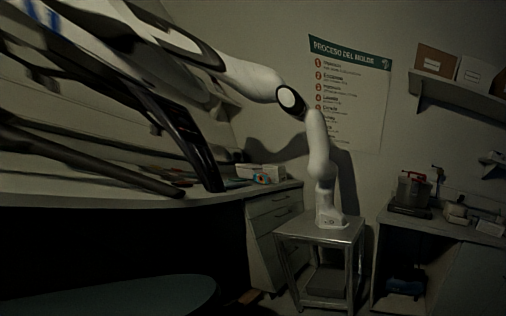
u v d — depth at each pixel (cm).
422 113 92.1
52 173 40.7
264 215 82.9
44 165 43.5
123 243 63.3
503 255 88.6
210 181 53.5
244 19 68.2
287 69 75.8
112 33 39.1
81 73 44.2
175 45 41.1
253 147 96.7
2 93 50.2
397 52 73.9
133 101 47.4
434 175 113.8
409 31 69.5
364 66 76.6
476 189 119.3
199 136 47.7
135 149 63.5
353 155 105.1
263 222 83.2
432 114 92.4
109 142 60.2
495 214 130.3
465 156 106.5
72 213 56.8
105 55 43.6
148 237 67.2
